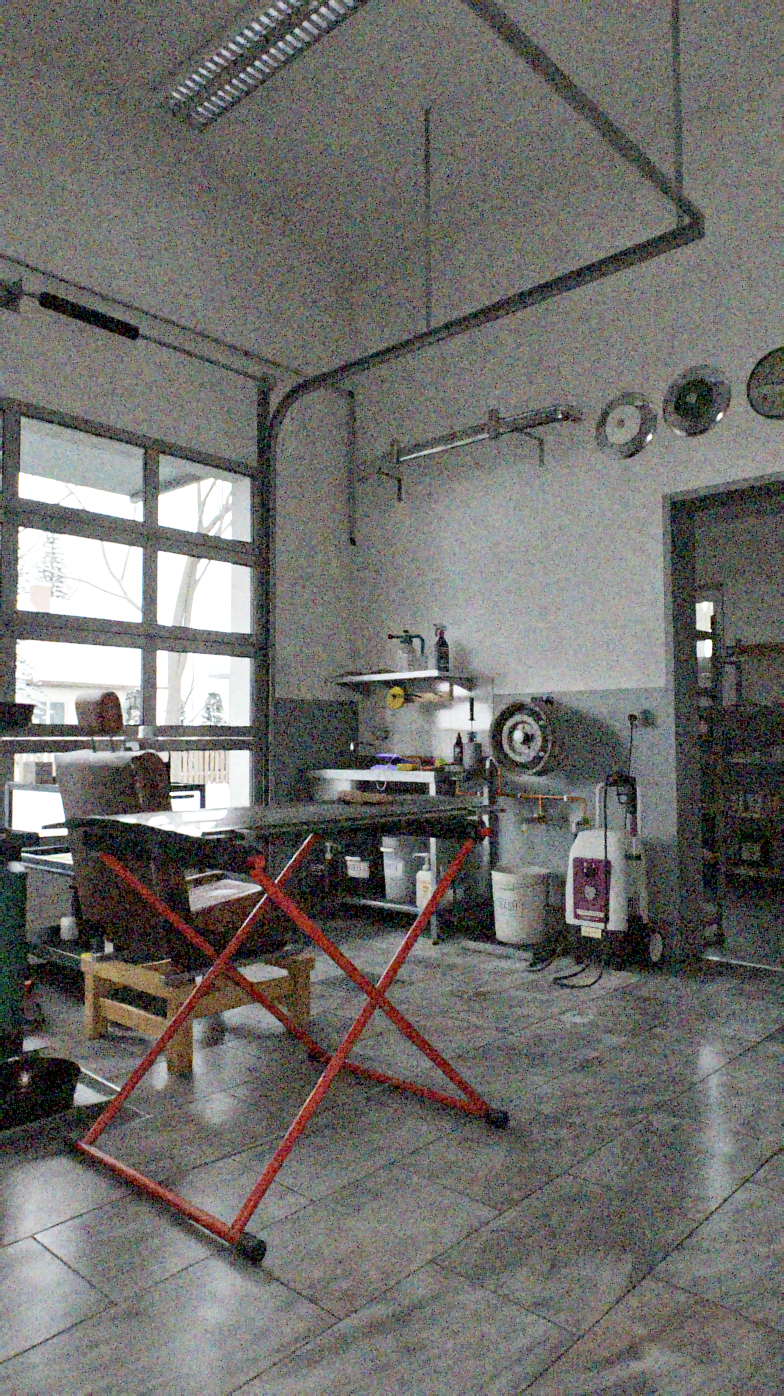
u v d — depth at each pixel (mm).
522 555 4909
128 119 4715
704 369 4223
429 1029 3249
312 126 4736
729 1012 3435
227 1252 1839
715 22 3883
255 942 3085
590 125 4477
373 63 4322
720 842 4769
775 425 4010
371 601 5679
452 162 4829
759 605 6663
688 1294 1693
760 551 6673
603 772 4525
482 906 4861
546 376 4848
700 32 3936
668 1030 3227
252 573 5146
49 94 4392
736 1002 3565
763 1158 2240
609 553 4549
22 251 4259
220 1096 2645
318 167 5001
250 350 5259
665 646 4315
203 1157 2259
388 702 5199
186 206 4965
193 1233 1910
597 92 4294
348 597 5773
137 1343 1562
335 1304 1668
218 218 5125
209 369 5035
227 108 4593
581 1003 3560
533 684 4829
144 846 2118
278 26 4052
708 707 6896
